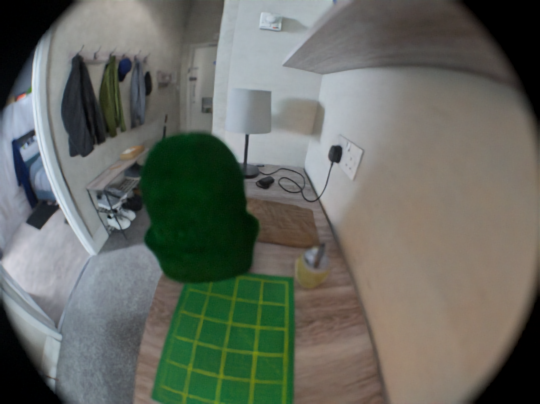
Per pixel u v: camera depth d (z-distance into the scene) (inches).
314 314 11.18
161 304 9.95
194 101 99.79
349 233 16.29
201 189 8.22
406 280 8.18
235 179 8.87
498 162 2.37
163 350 7.21
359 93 13.73
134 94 46.64
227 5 13.74
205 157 7.76
